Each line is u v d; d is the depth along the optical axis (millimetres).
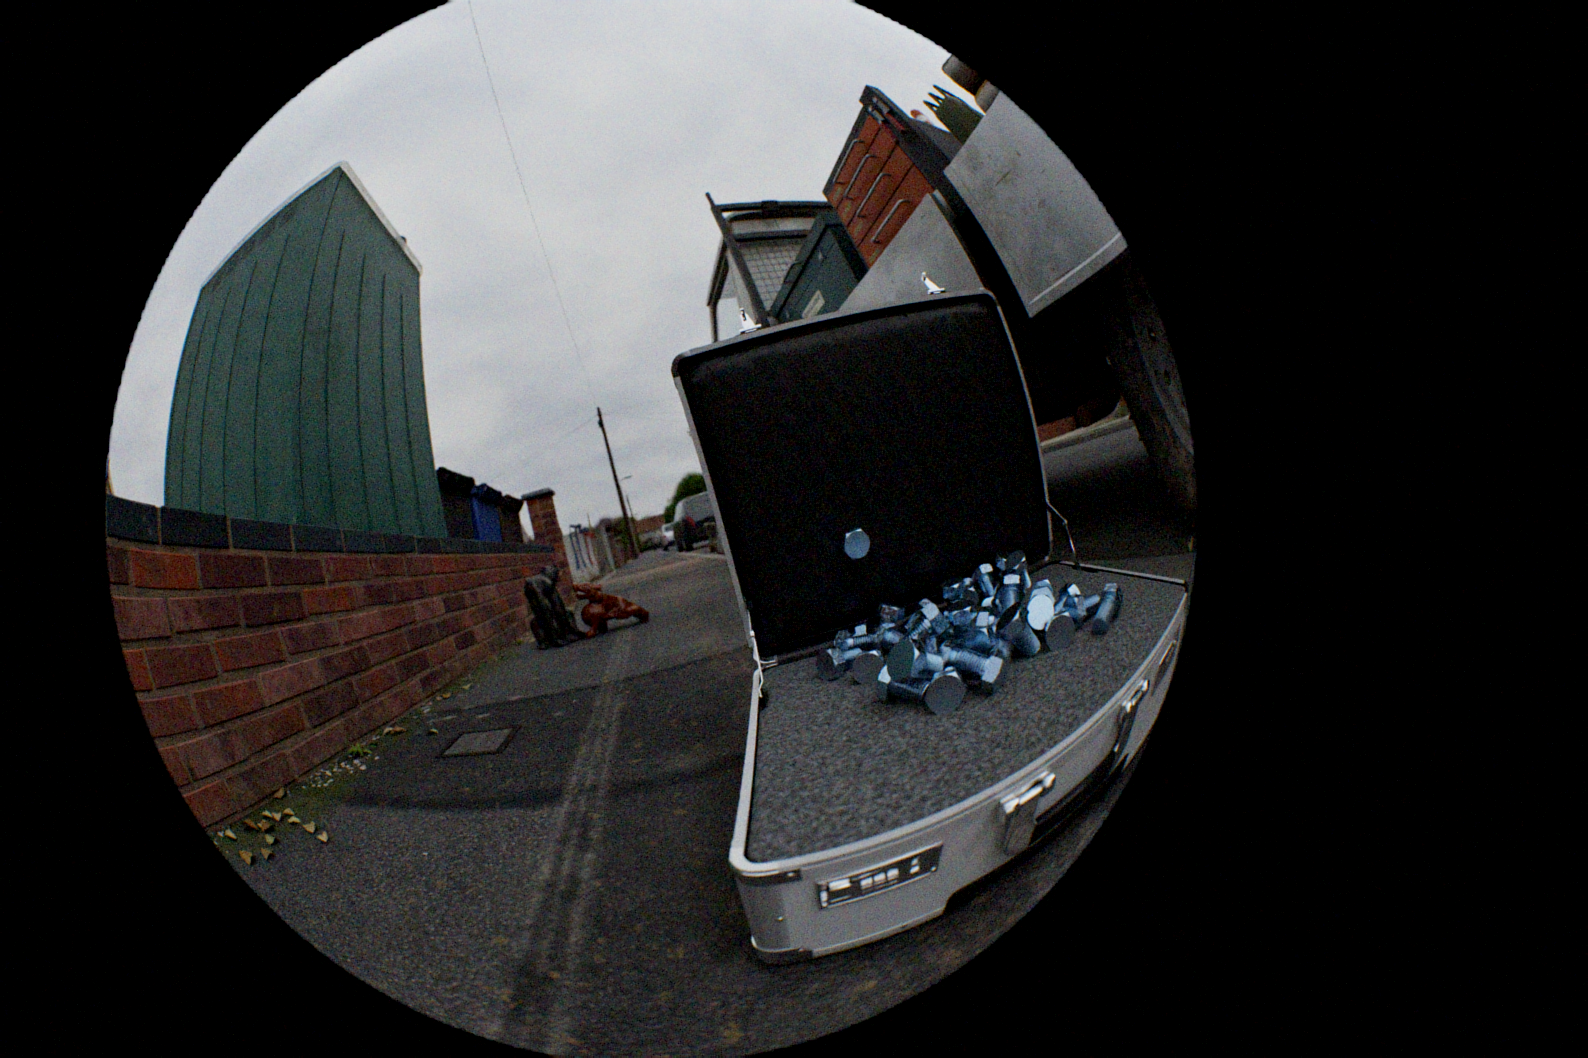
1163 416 284
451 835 412
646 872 318
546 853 371
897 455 440
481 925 235
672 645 1327
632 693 939
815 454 458
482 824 444
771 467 469
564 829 422
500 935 223
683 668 1041
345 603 943
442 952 179
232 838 196
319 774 586
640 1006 133
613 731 732
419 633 1301
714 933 213
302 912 138
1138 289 214
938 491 434
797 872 152
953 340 407
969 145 462
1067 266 397
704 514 12134
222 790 281
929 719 239
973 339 400
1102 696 126
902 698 282
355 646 932
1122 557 461
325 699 734
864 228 1240
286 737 553
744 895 165
